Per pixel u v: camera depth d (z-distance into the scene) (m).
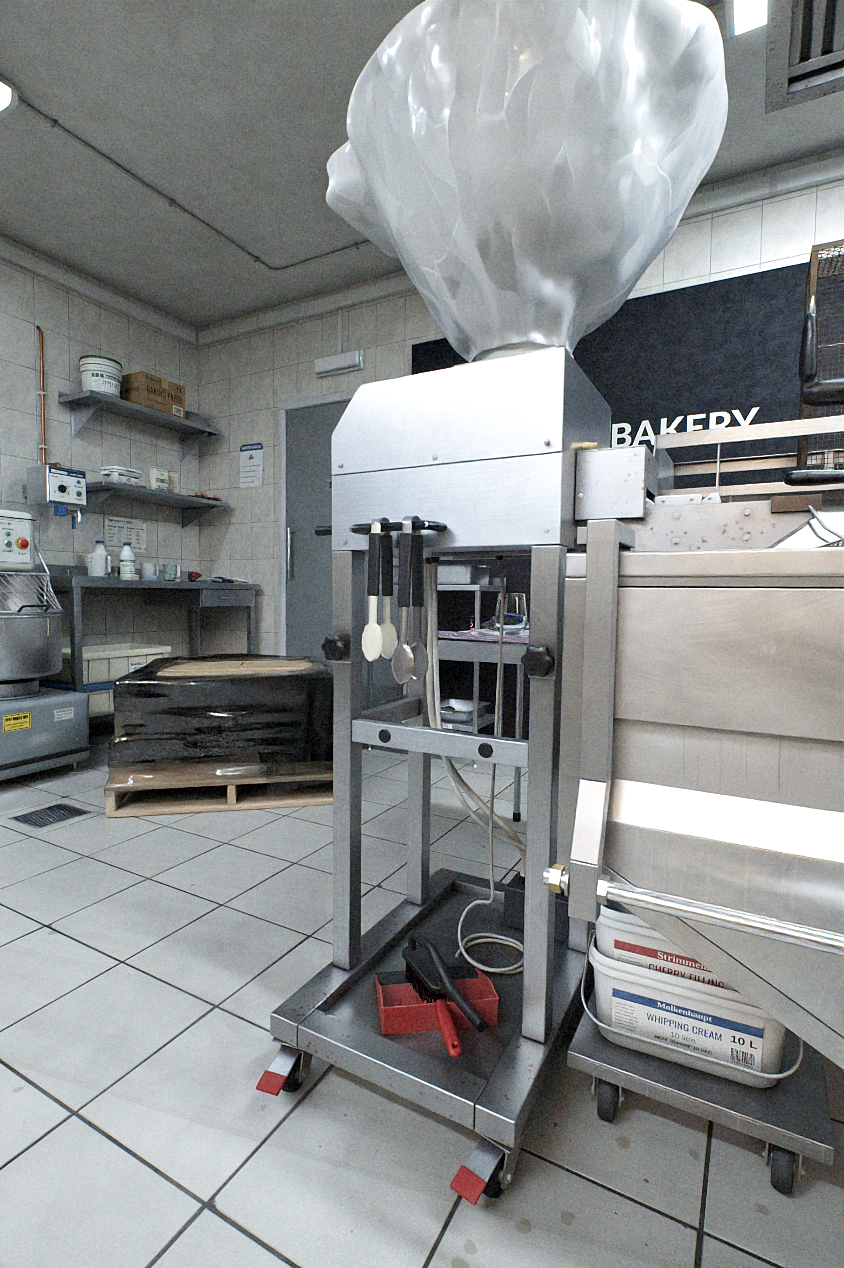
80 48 2.143
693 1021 0.923
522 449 0.938
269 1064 1.093
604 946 0.983
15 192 2.932
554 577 0.925
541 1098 1.026
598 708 0.702
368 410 1.068
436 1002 1.032
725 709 0.665
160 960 1.398
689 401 2.887
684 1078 0.919
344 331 3.833
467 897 1.495
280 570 4.162
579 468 0.976
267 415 4.169
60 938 1.482
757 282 2.728
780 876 0.647
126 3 1.976
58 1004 1.244
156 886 1.750
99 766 2.936
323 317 3.907
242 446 4.289
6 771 2.527
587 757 0.710
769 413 2.732
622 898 0.668
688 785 0.706
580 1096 1.031
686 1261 0.773
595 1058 0.958
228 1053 1.118
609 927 0.970
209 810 2.344
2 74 2.254
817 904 0.632
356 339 3.792
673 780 0.713
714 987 0.902
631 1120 0.984
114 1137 0.942
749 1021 0.887
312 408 3.984
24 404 3.426
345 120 2.467
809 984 0.639
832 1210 0.839
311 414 3.990
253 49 2.144
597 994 1.003
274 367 4.118
